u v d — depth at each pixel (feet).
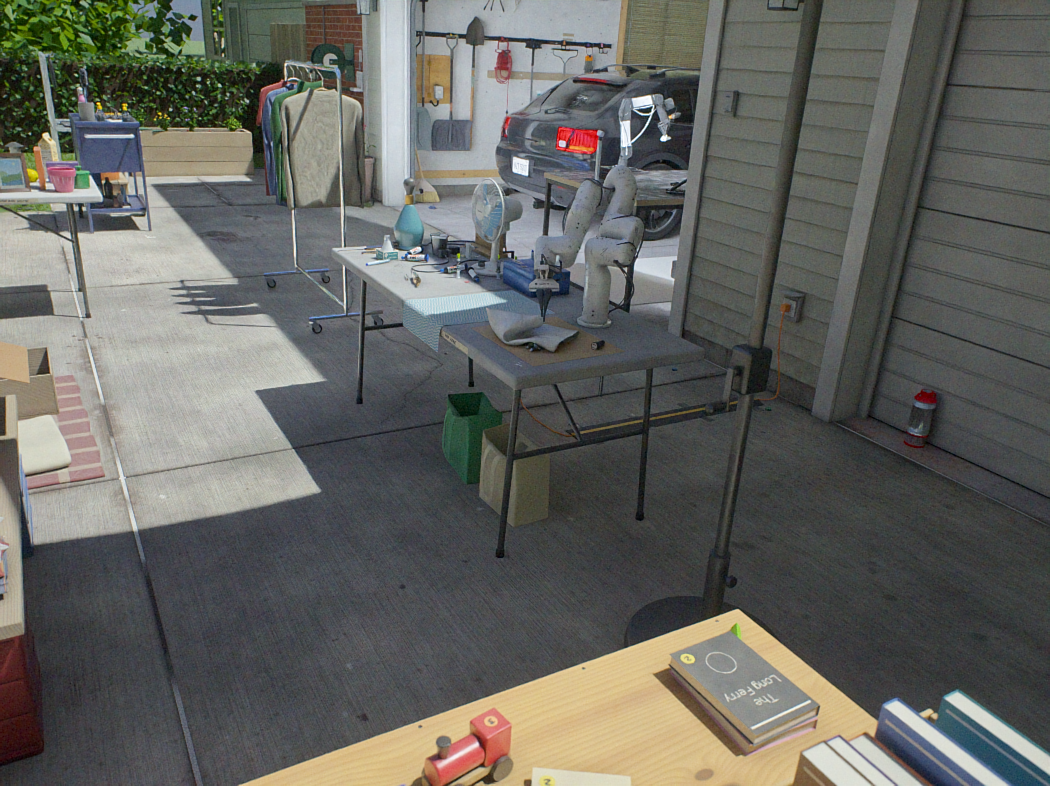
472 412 11.862
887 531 10.696
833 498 11.433
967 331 12.419
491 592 9.022
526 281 10.980
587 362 8.764
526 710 4.094
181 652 7.895
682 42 35.711
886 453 12.878
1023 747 3.127
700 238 16.076
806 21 6.045
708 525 10.580
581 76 27.872
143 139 32.302
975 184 12.020
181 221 25.575
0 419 9.060
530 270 11.013
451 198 32.236
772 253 6.669
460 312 10.152
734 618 4.864
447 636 8.311
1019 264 11.624
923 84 12.081
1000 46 11.436
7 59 35.265
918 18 11.572
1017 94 11.331
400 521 10.258
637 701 4.194
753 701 4.054
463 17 30.549
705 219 15.880
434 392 14.130
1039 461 11.798
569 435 12.771
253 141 41.059
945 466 12.568
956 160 12.193
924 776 2.992
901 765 3.010
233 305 18.012
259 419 12.753
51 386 12.284
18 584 6.438
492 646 8.210
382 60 28.279
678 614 8.495
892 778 2.952
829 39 12.895
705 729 4.046
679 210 26.892
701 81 15.267
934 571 9.899
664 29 35.054
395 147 29.333
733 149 14.971
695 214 15.927
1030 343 11.648
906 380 13.430
